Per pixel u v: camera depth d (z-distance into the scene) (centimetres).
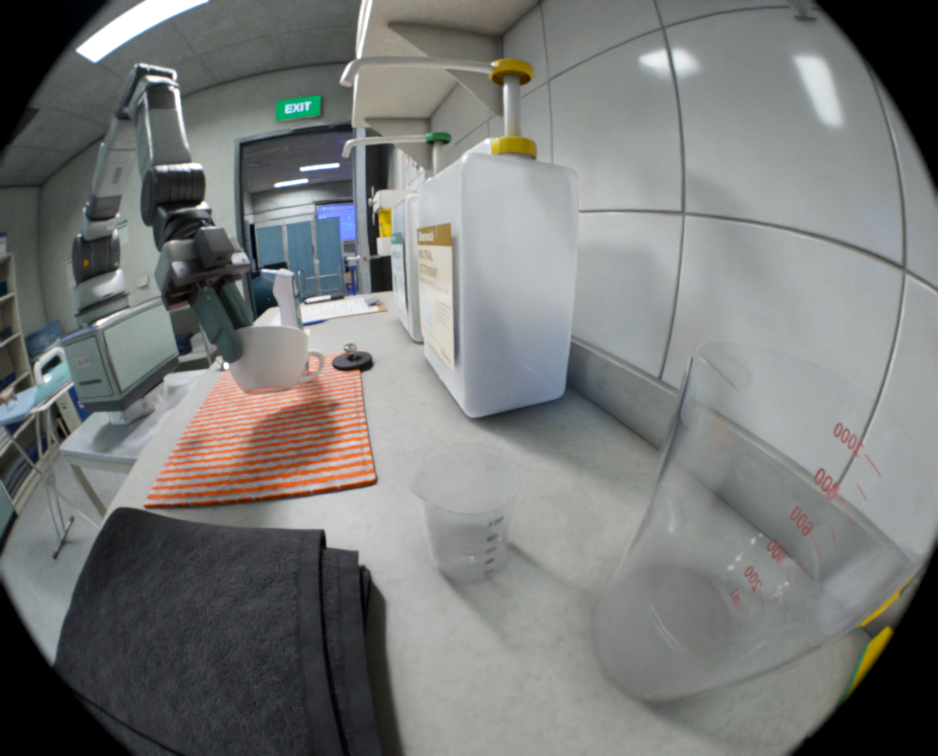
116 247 33.4
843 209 6.6
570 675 9.5
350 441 27.8
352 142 39.3
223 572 11.2
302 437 28.0
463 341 28.6
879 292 5.4
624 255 28.1
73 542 49.8
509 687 9.4
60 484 74.9
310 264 494.9
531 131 36.8
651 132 20.0
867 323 6.8
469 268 25.5
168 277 18.9
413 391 37.8
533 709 8.1
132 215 134.4
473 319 27.2
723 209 16.4
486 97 39.6
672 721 5.2
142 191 18.0
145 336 44.2
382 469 24.9
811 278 10.8
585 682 9.0
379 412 33.4
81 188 88.4
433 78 51.2
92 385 31.7
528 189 24.0
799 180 9.2
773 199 11.9
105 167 19.2
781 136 8.9
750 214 14.3
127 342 38.2
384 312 76.6
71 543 48.2
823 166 6.8
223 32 67.7
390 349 51.6
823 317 10.4
